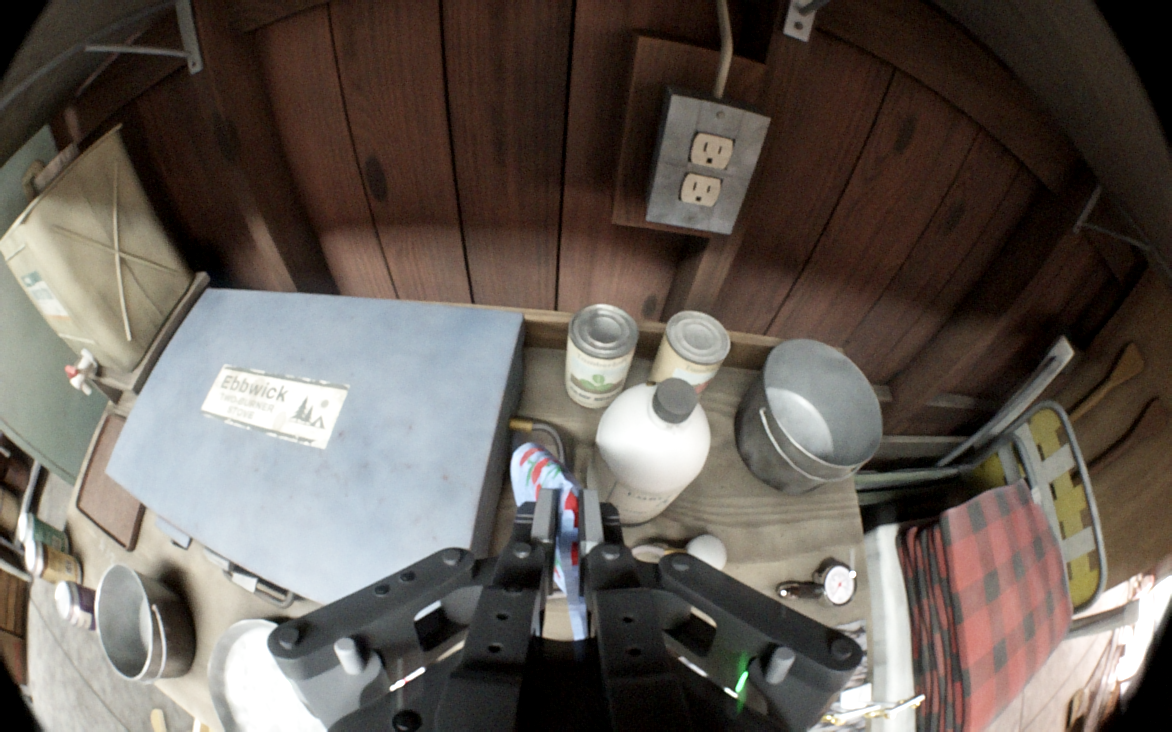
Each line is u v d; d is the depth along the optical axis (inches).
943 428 34.98
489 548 14.62
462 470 12.31
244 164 13.08
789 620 2.64
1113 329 10.49
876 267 19.30
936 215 15.28
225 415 12.36
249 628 10.89
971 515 12.84
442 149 16.61
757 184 13.41
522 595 2.95
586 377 17.59
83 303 8.31
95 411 15.52
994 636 8.41
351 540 10.49
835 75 11.30
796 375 19.69
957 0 3.64
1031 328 19.46
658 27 11.44
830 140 13.93
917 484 26.38
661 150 11.27
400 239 21.21
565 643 2.70
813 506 16.95
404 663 2.84
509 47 12.58
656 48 9.78
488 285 24.05
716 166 11.37
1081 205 7.11
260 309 15.93
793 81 9.73
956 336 20.40
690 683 2.19
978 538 11.98
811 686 2.09
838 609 13.69
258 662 10.36
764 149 12.15
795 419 19.90
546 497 5.20
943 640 10.16
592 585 3.37
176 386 12.81
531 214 19.69
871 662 11.75
